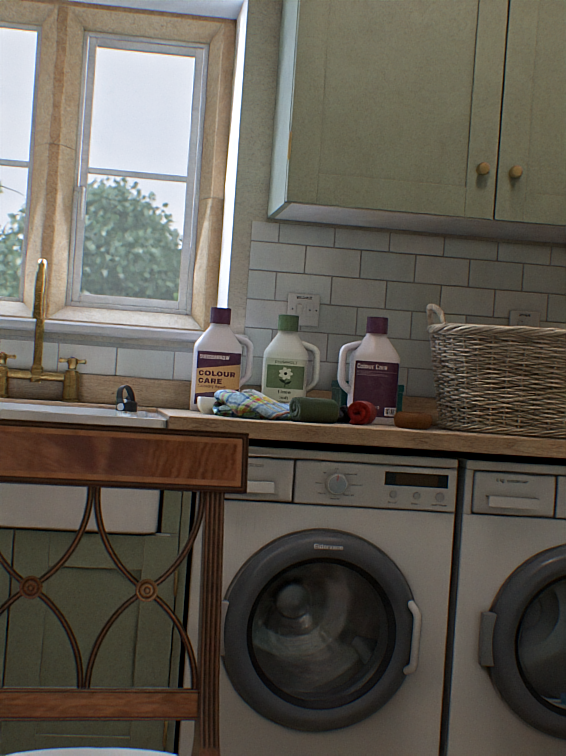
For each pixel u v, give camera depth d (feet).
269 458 9.831
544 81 10.928
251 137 11.711
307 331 11.772
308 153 10.623
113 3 12.442
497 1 10.840
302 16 10.610
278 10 11.740
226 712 9.790
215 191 12.657
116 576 9.566
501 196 10.853
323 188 10.641
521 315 12.014
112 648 9.564
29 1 12.397
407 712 9.987
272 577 9.702
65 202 12.587
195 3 12.247
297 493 9.846
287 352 11.213
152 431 6.288
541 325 12.073
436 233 11.956
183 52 12.899
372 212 10.867
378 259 11.853
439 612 10.019
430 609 10.009
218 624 6.253
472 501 10.071
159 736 9.590
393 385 10.864
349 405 10.309
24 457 6.116
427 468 9.993
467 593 10.049
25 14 12.539
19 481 6.091
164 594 9.590
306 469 9.855
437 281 11.932
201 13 12.565
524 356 10.205
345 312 11.813
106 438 6.229
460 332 10.342
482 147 10.828
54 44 12.440
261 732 9.828
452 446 9.842
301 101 10.612
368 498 9.923
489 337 10.256
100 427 6.230
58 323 11.364
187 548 6.287
